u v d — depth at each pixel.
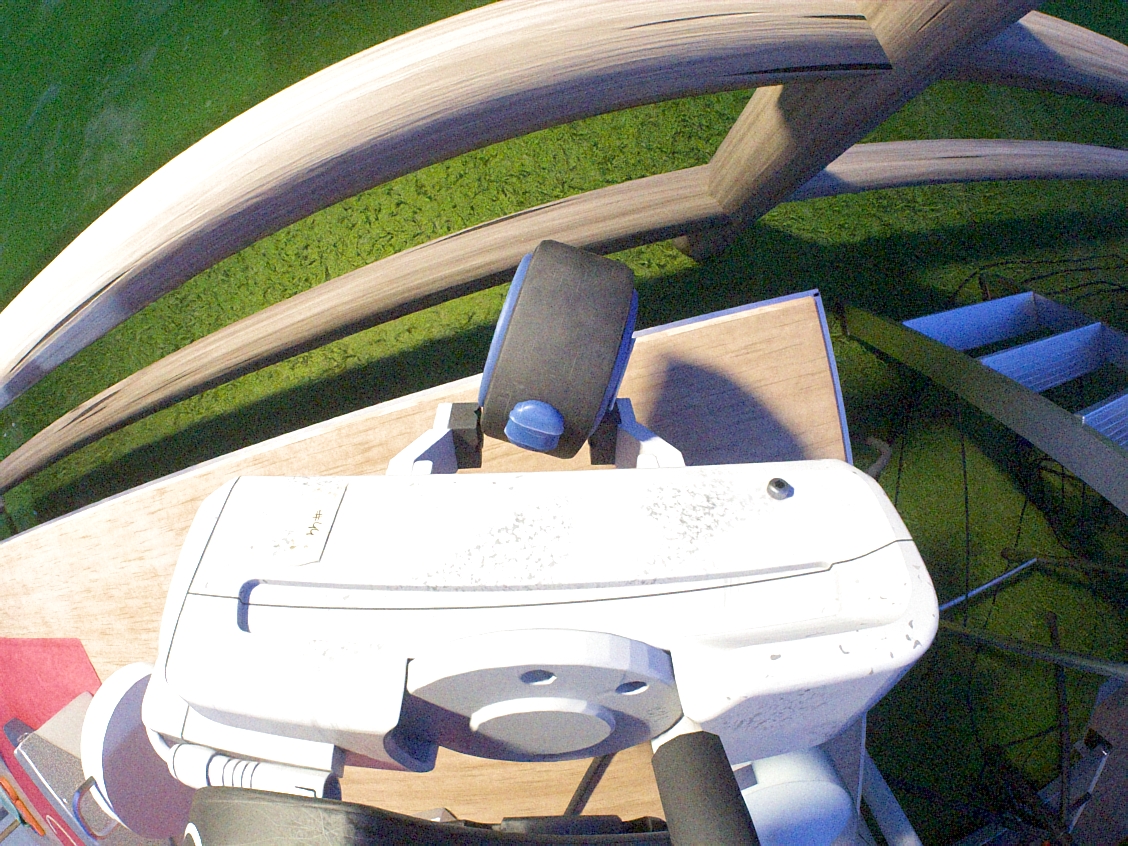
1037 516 1.005
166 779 0.230
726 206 0.627
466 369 1.030
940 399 0.984
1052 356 0.584
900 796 1.152
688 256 0.976
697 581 0.118
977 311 0.767
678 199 0.633
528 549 0.122
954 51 0.190
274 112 0.231
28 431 1.133
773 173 0.466
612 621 0.110
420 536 0.124
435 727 0.105
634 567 0.118
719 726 0.093
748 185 0.528
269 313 0.689
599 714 0.098
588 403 0.149
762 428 0.263
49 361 0.282
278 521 0.126
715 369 0.260
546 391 0.148
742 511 0.131
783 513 0.130
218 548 0.117
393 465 0.156
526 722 0.098
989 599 1.045
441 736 0.109
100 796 0.171
